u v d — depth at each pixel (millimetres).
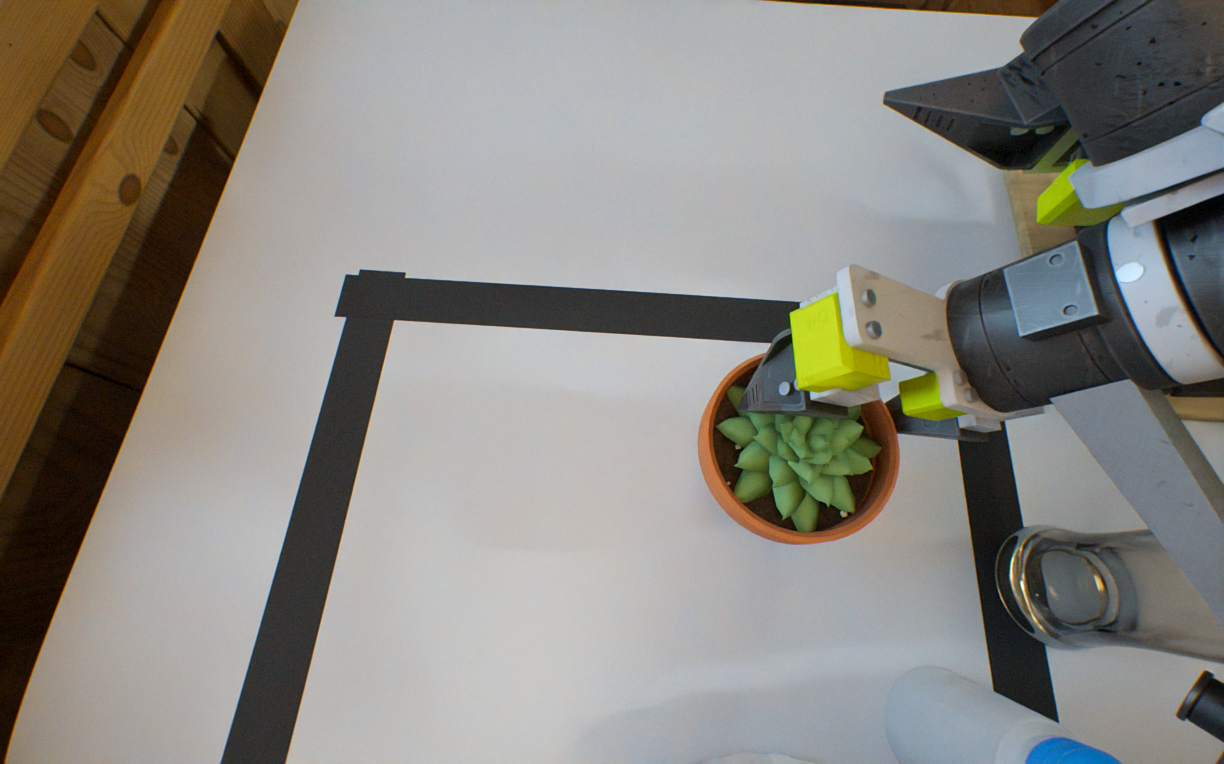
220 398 356
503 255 397
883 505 255
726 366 370
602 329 378
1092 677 308
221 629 308
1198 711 151
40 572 391
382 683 300
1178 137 129
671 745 292
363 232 402
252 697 296
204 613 311
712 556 327
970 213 419
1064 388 175
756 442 266
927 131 447
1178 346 147
